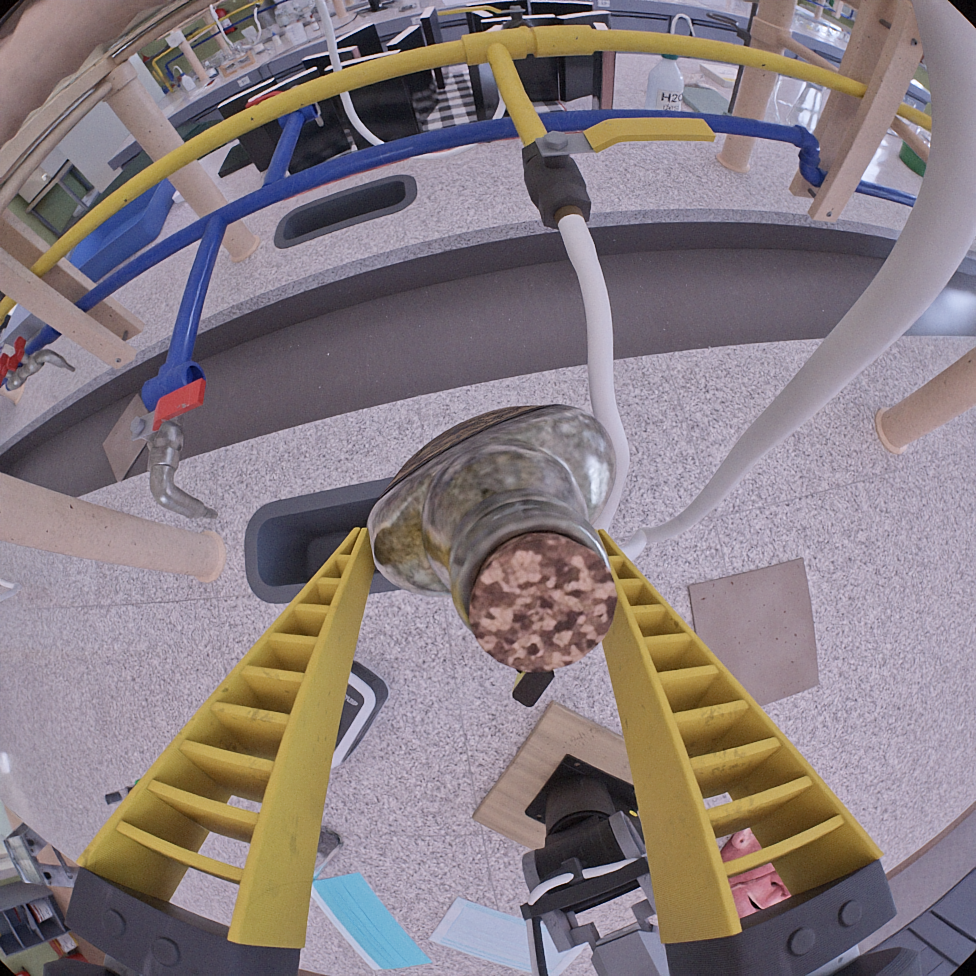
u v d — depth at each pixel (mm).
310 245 597
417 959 303
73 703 448
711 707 62
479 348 610
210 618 453
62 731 436
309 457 489
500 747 378
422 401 487
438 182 598
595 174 563
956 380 248
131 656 455
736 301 580
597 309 175
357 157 289
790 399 95
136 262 312
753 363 446
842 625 353
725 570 393
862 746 306
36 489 222
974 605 308
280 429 623
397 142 285
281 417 629
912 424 336
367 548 114
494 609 58
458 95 696
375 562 124
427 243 564
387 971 298
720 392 442
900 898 518
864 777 292
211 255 290
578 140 161
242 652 437
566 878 194
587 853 212
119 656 458
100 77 188
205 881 351
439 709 396
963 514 344
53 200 2346
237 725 61
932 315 521
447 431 208
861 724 315
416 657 413
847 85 169
